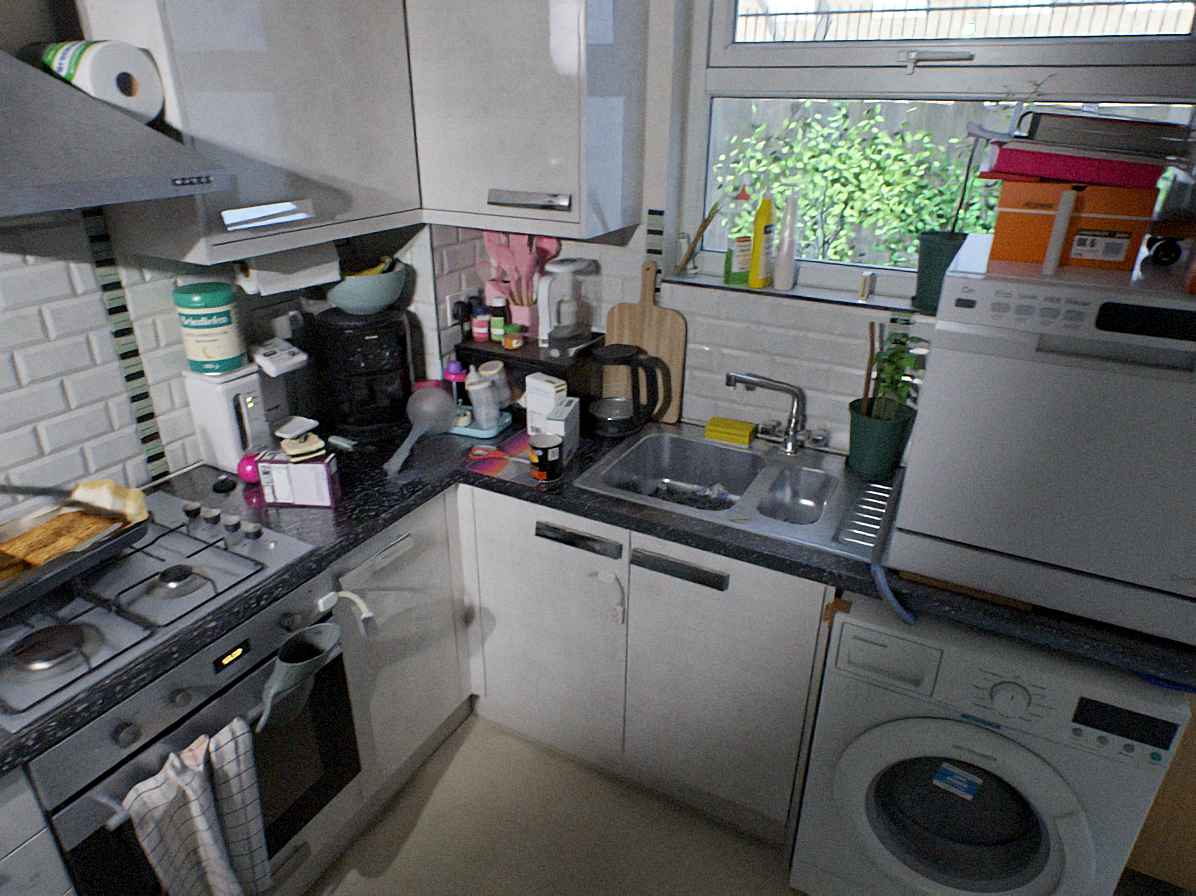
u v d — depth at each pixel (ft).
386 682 6.319
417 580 6.404
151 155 4.245
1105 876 4.900
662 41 6.292
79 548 4.807
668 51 6.298
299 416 7.356
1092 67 5.354
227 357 6.008
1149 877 6.410
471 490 6.546
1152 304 3.903
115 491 5.223
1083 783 4.733
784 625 5.552
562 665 6.817
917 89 5.887
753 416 7.117
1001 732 4.857
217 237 5.096
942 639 4.840
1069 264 4.565
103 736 4.109
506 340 7.256
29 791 3.884
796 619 5.485
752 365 6.937
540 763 7.431
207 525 5.558
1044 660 4.669
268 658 5.096
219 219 5.082
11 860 3.876
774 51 6.292
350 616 5.758
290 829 5.563
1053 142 4.376
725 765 6.335
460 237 7.372
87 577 4.973
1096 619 4.626
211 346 5.918
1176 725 4.331
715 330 6.978
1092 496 4.378
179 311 5.837
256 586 4.918
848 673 5.194
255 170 5.241
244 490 6.087
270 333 6.668
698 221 7.088
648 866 6.457
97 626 4.523
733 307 6.819
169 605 4.713
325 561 5.311
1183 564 4.287
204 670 4.601
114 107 4.447
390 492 6.080
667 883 6.320
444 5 5.942
